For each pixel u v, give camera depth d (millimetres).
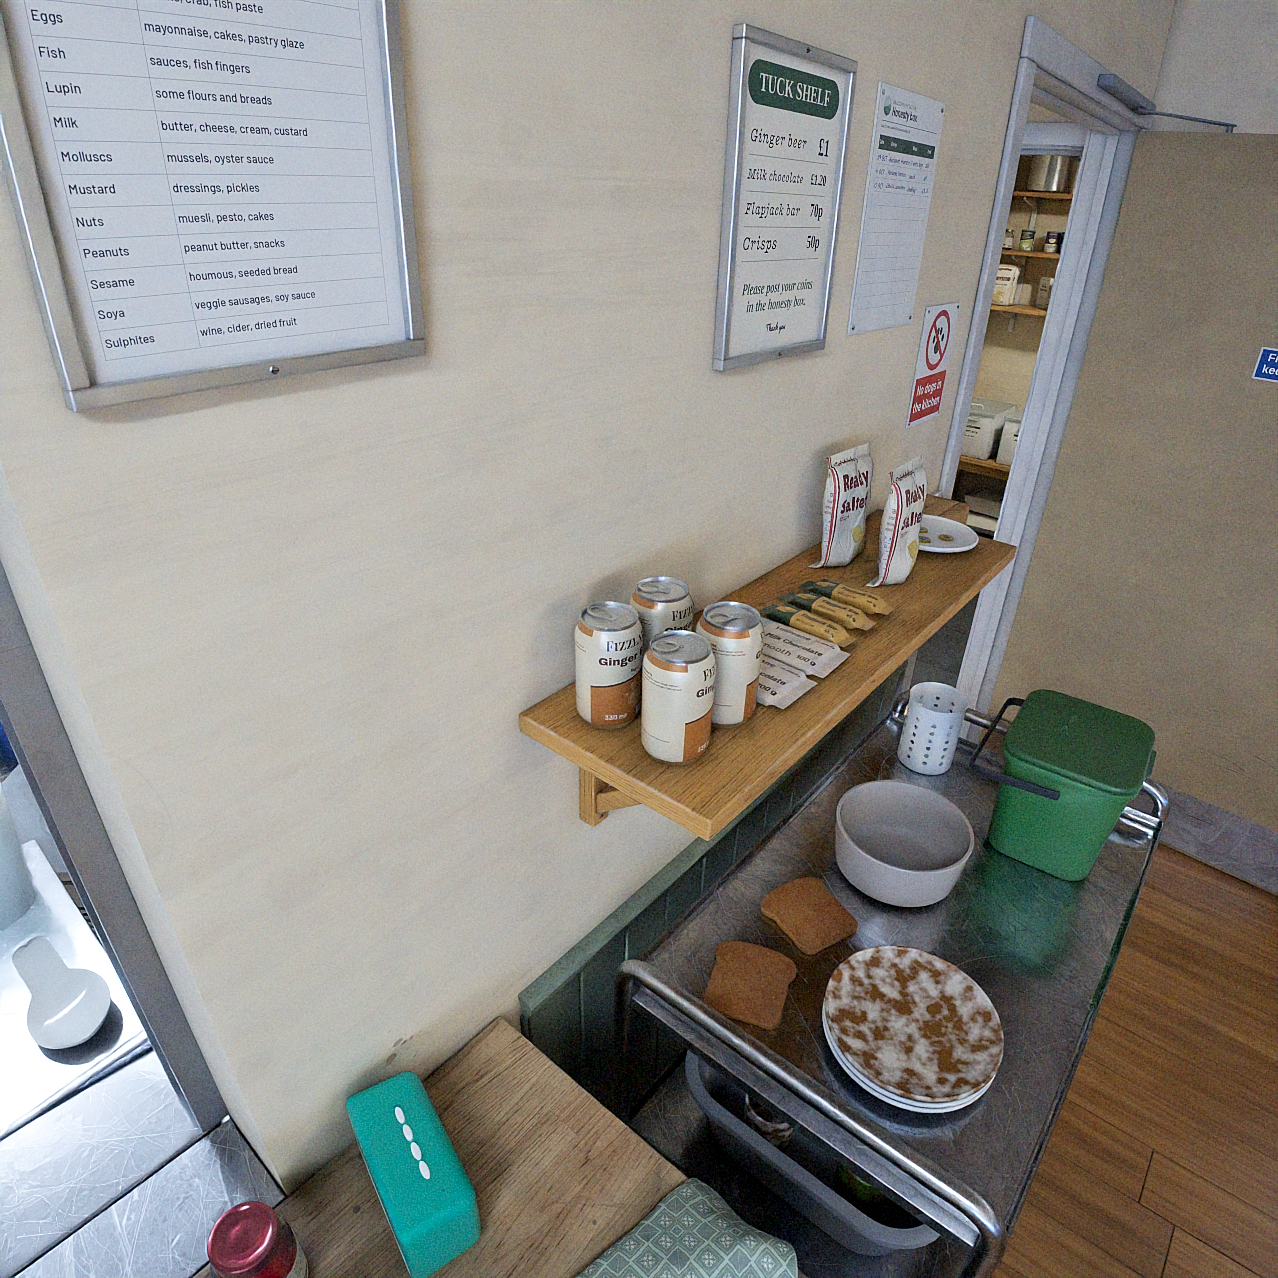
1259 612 2099
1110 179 2036
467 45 521
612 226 680
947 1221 763
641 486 834
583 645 736
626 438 790
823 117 855
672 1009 963
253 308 470
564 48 581
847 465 1076
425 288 563
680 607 785
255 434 503
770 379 960
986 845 1236
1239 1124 1693
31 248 370
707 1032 931
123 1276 689
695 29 675
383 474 588
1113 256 2059
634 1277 683
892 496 1014
